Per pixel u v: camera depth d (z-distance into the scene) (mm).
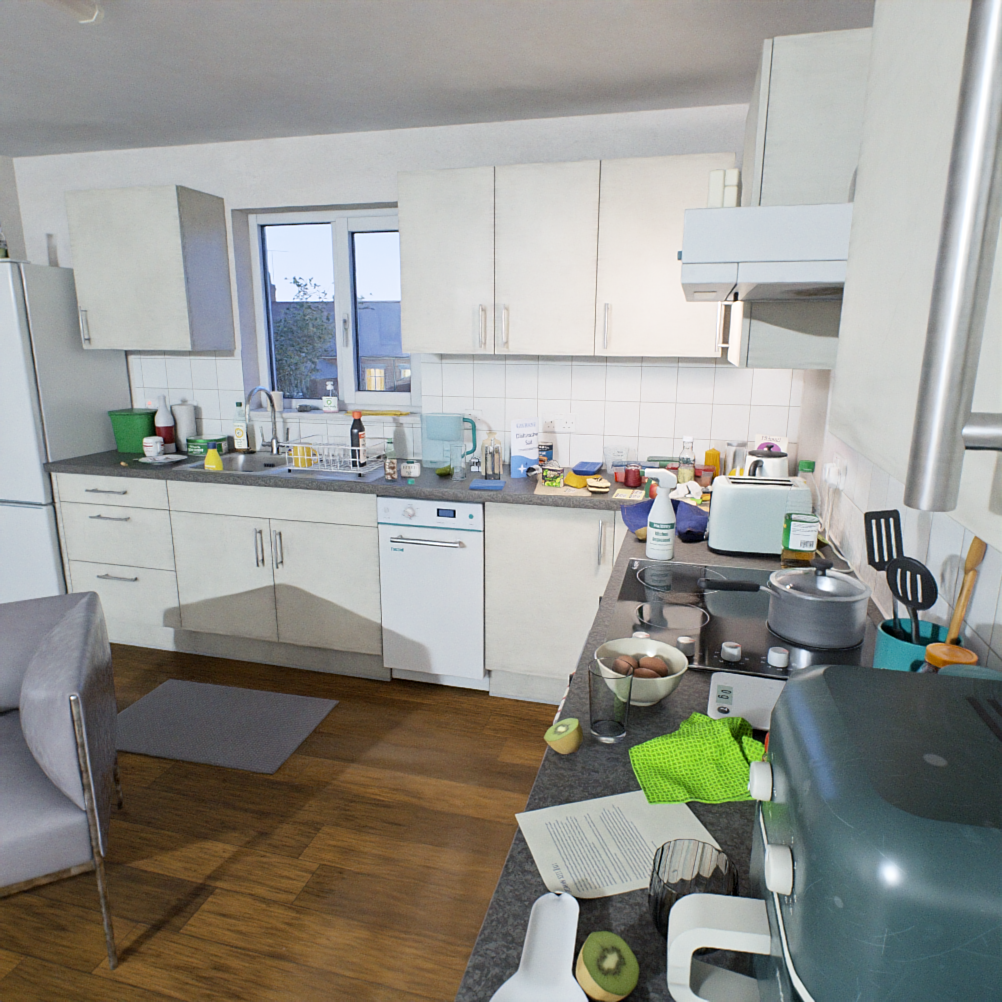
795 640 1313
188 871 1945
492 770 2407
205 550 3049
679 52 2170
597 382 3002
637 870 758
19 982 1609
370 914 1804
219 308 3289
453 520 2692
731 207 1042
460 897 1861
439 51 2174
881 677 543
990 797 401
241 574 3027
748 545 1834
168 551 3103
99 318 3214
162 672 3091
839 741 462
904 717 486
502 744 2561
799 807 450
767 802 556
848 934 388
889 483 1499
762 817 576
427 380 3200
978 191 157
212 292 3235
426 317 2810
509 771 2402
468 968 639
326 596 2939
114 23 1992
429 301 2792
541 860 771
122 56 2228
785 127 1518
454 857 2004
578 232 2589
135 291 3134
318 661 3100
